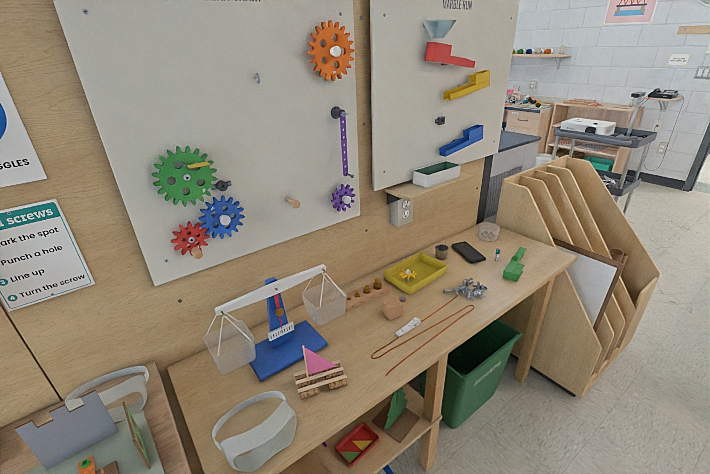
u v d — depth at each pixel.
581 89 4.232
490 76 1.265
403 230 1.329
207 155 0.761
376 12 0.907
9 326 0.702
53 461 0.644
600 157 4.266
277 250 1.024
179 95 0.712
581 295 1.512
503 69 1.295
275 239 0.971
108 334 0.824
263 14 0.750
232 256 0.912
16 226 0.651
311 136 0.924
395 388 0.873
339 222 1.127
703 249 2.694
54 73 0.611
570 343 1.530
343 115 0.912
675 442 1.414
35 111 0.613
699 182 3.934
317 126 0.924
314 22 0.821
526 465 1.366
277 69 0.810
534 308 1.511
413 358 0.939
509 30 1.238
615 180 2.759
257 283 1.024
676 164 3.730
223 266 0.940
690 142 3.584
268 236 0.955
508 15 1.207
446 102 1.178
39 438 0.615
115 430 0.703
